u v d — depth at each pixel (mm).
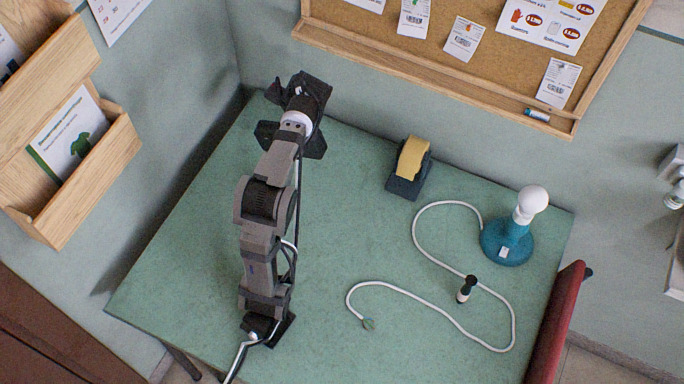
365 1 1153
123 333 1567
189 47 1314
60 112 985
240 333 1271
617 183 1292
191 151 1519
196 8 1279
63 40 869
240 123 1541
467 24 1108
